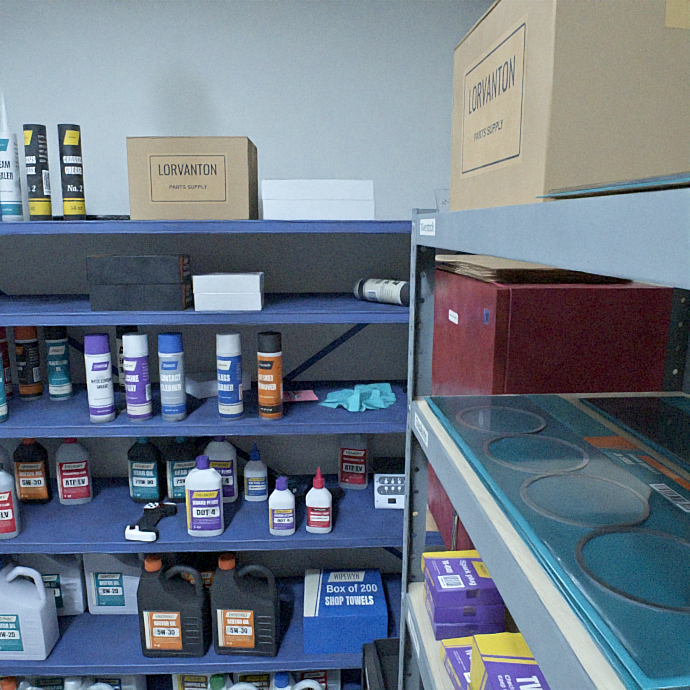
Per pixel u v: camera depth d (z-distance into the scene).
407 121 1.880
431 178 1.919
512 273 1.024
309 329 1.993
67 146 1.423
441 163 1.912
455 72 0.712
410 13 1.817
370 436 2.079
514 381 0.965
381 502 1.812
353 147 1.887
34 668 1.669
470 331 1.091
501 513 0.530
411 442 0.891
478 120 0.624
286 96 1.845
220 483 1.628
